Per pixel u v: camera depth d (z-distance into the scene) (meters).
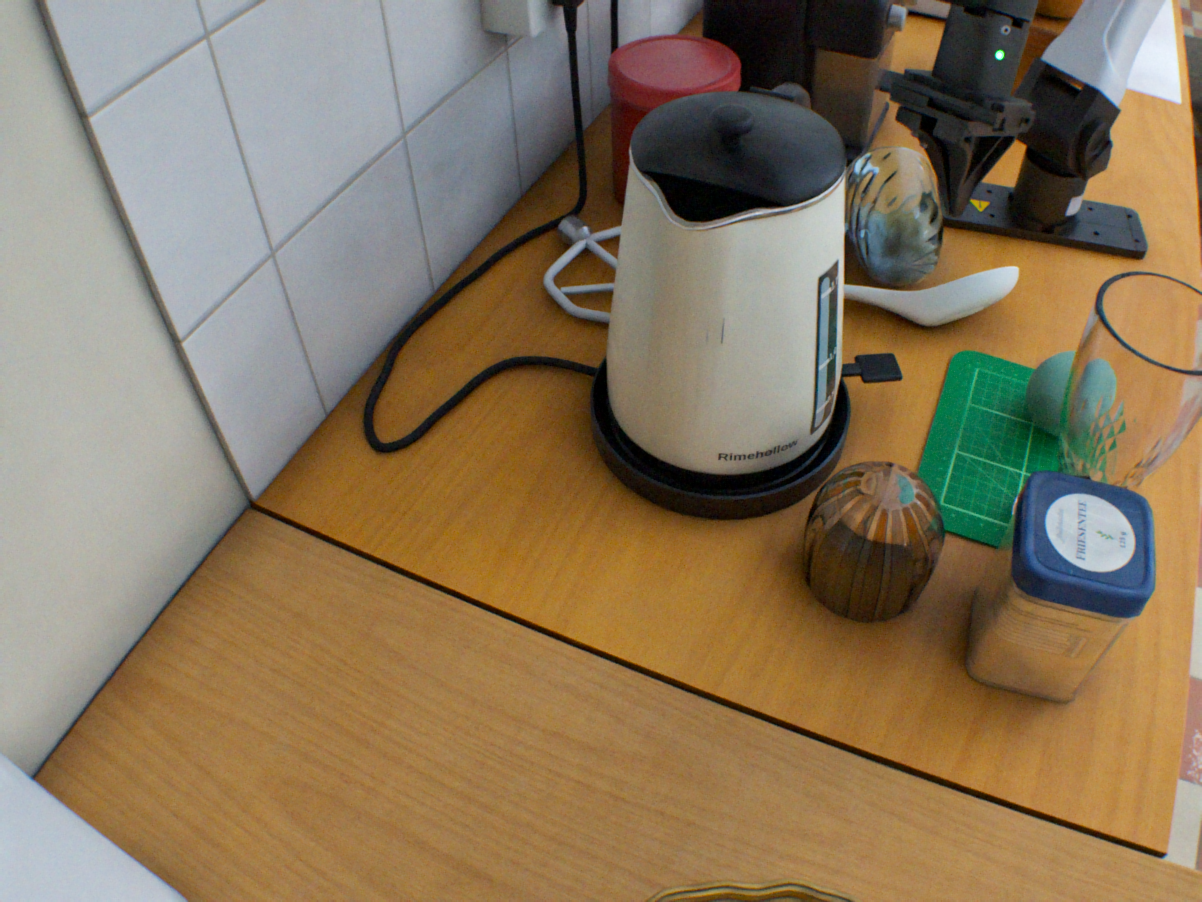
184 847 0.477
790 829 0.481
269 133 0.539
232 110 0.505
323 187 0.604
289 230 0.586
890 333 0.732
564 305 0.748
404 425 0.683
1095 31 0.684
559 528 0.618
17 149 0.392
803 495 0.623
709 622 0.568
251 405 0.605
